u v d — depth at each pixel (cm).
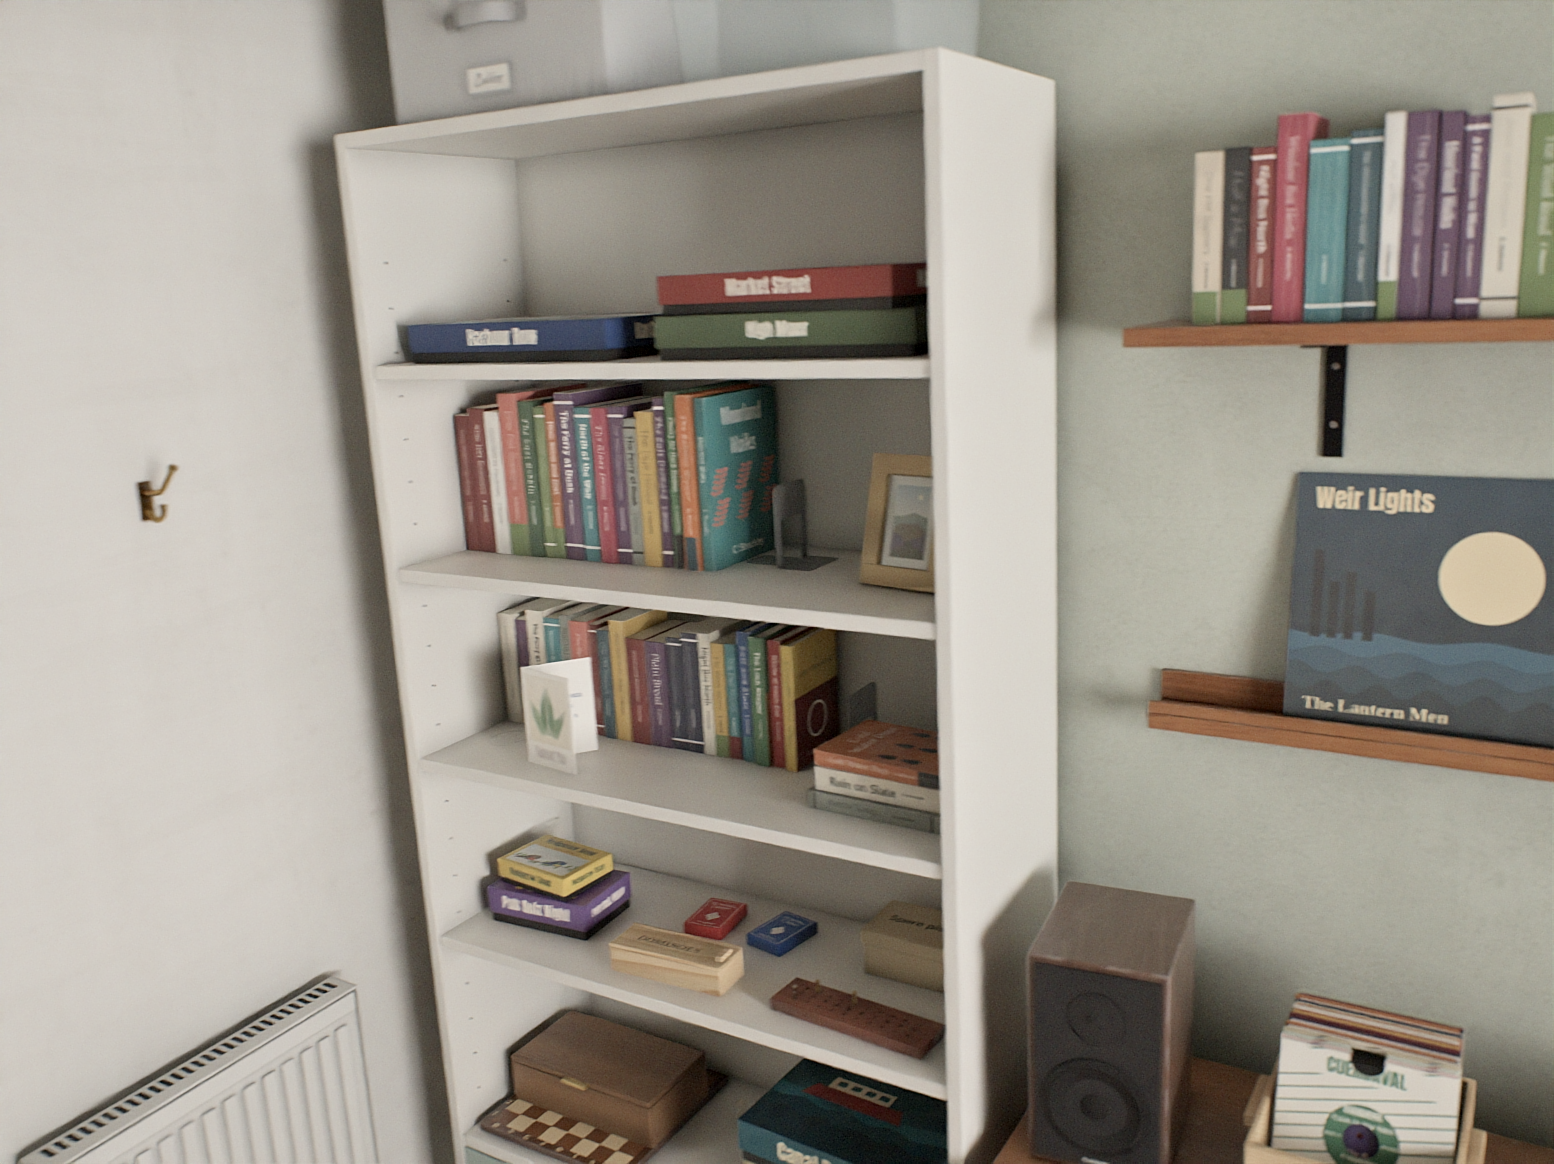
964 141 141.8
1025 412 163.5
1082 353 172.2
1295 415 160.1
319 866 206.8
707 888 219.8
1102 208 166.8
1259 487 164.2
